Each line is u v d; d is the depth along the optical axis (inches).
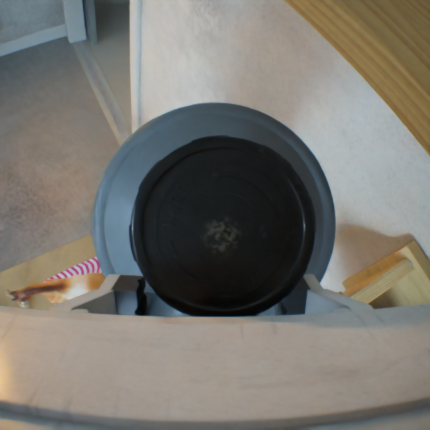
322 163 18.51
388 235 15.96
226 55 22.57
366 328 3.09
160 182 4.30
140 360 2.70
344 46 5.58
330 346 2.86
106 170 7.31
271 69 19.10
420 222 13.90
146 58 36.48
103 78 77.40
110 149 68.61
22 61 76.34
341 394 2.26
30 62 76.54
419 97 4.70
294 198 4.35
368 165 15.57
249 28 19.20
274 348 2.87
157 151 7.17
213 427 2.08
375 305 17.40
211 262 4.27
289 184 4.36
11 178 61.78
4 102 69.73
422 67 4.91
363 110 14.55
